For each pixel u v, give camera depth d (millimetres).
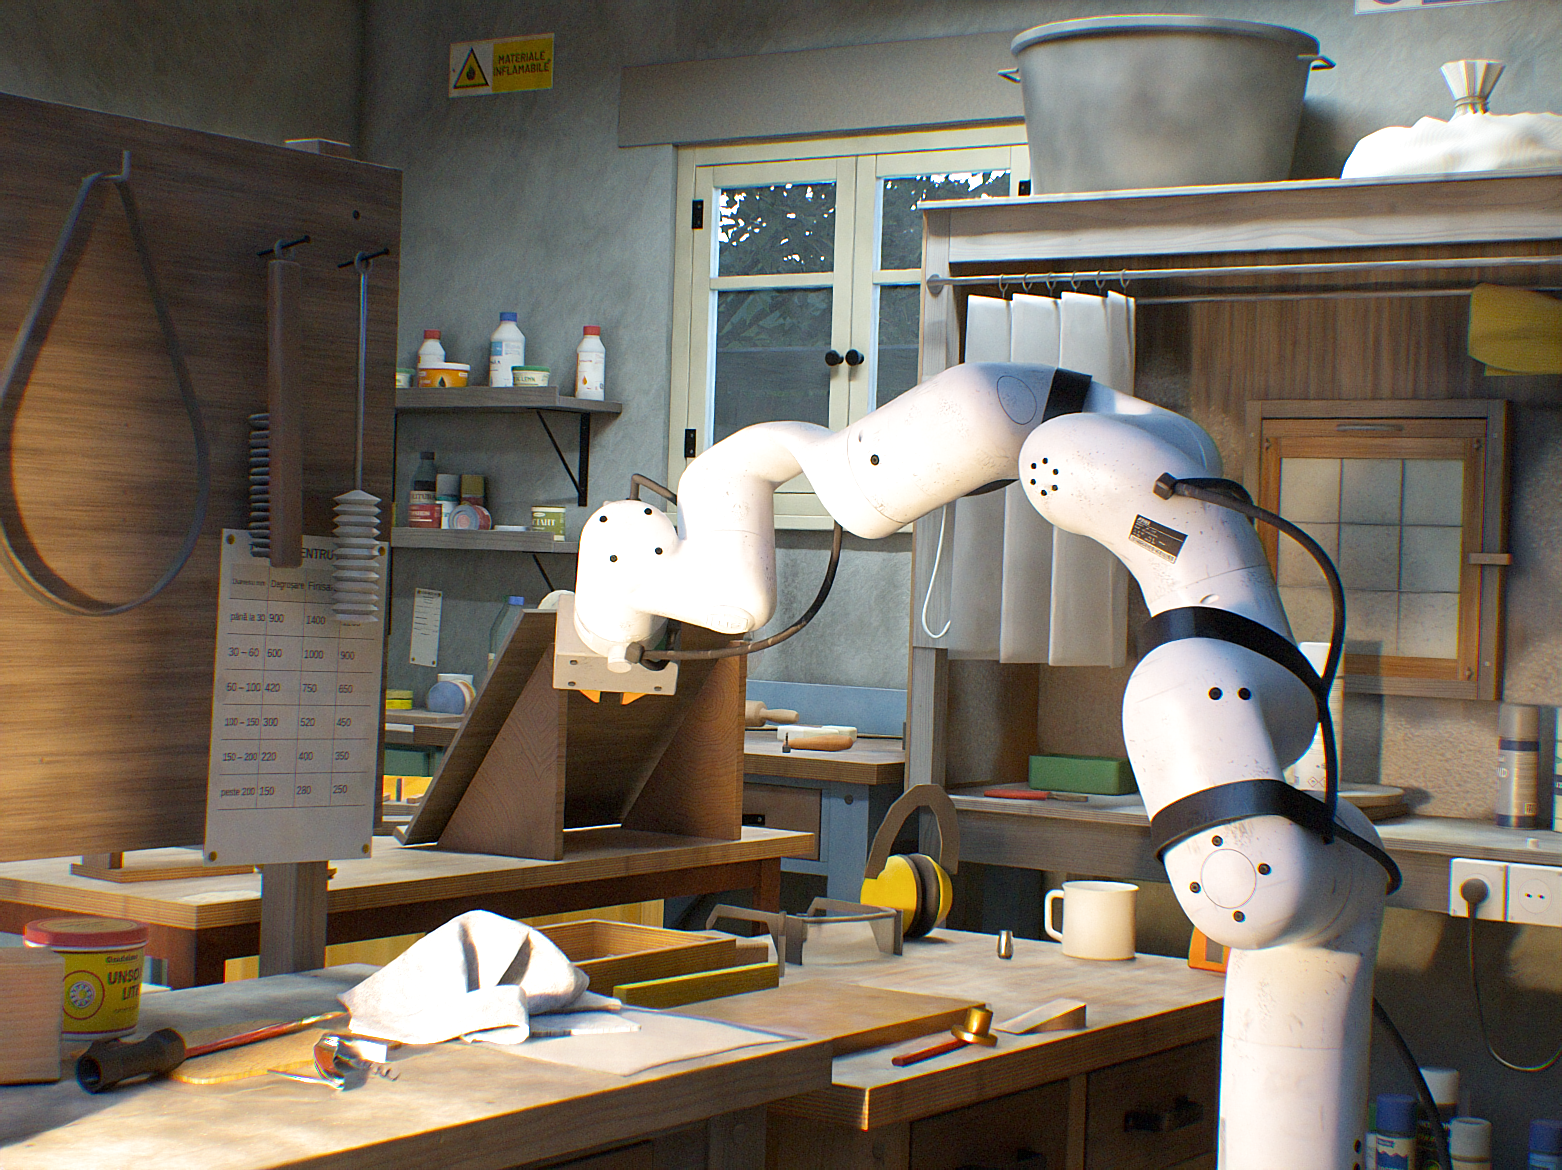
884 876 3198
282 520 2386
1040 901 5200
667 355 5734
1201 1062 2933
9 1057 1960
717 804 3333
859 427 1970
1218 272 4279
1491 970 4689
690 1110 2113
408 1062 2106
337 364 2505
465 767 3110
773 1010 2589
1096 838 4460
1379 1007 1879
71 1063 2057
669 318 5736
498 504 5990
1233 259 4778
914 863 3236
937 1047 2485
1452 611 4518
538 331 5929
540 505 5686
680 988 2649
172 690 2355
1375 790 4422
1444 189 4103
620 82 5805
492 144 6010
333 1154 1793
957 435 1902
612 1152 2105
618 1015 2341
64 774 2261
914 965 3024
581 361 5761
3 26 5411
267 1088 1989
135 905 2638
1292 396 4711
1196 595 1780
